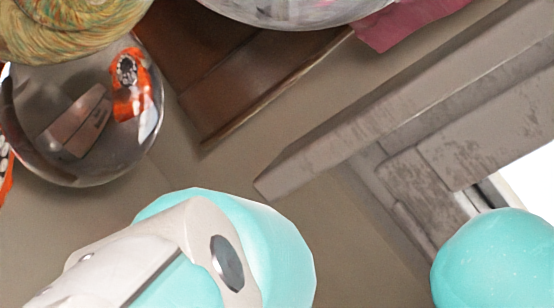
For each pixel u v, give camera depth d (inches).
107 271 4.60
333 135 37.28
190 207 5.32
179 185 46.96
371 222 42.43
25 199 42.30
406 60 37.31
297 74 27.05
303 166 38.77
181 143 45.46
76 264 4.91
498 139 37.29
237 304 5.33
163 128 45.54
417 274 42.87
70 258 5.52
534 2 30.60
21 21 18.57
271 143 42.77
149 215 5.99
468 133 37.83
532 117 36.07
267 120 42.22
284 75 27.20
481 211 40.48
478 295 6.68
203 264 5.17
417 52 36.89
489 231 6.82
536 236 6.75
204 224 5.39
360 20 20.30
